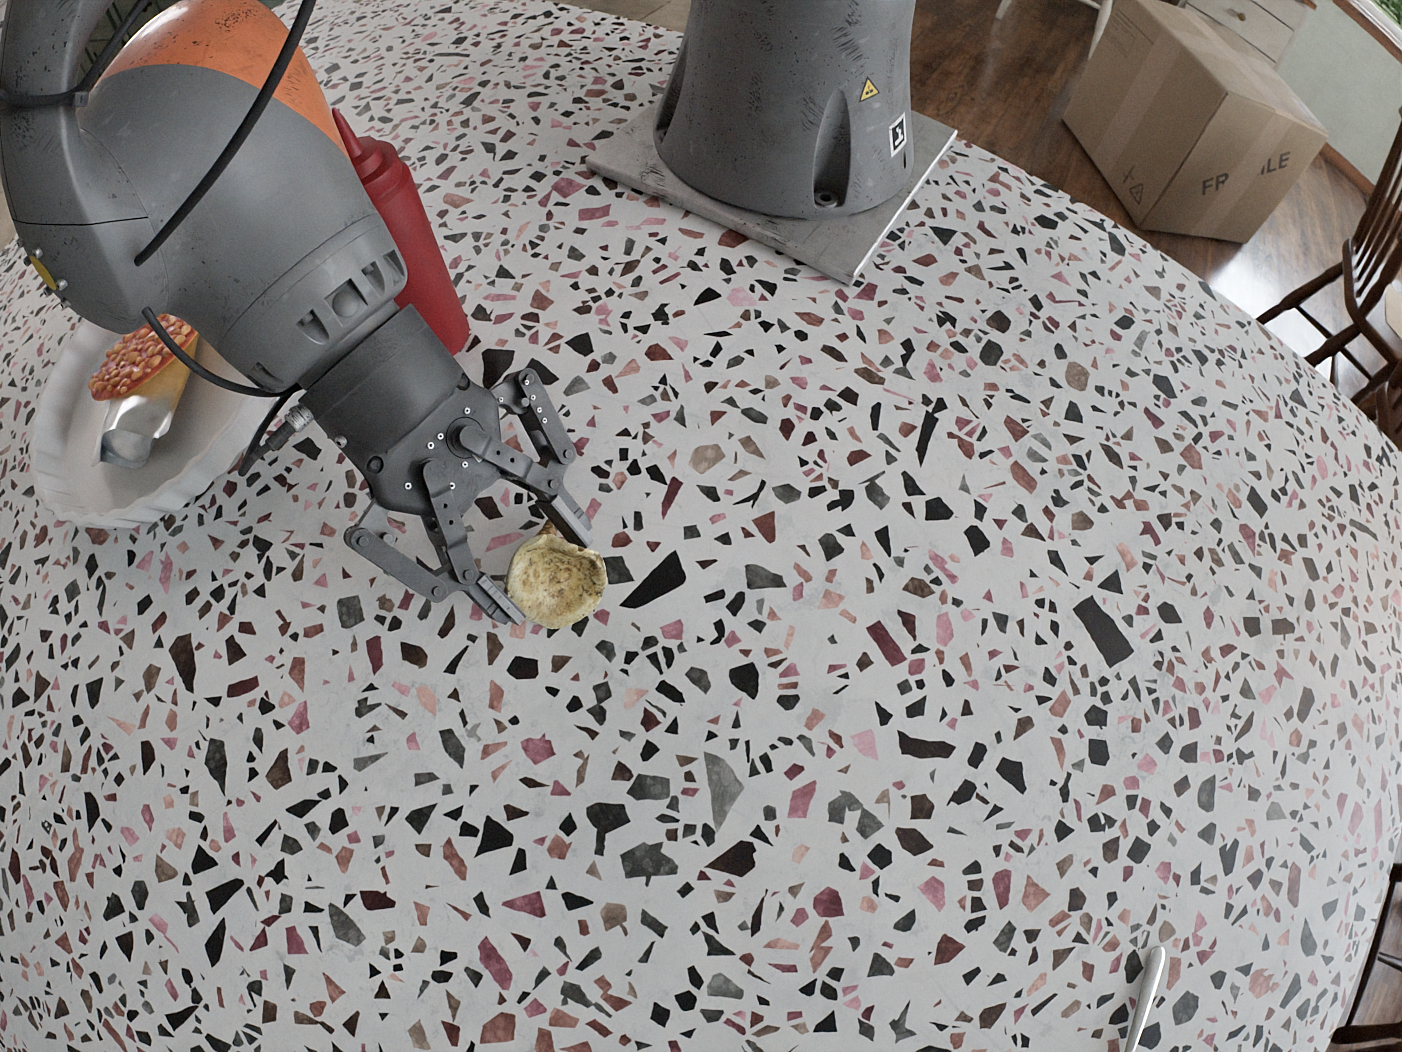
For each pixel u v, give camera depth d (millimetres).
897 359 482
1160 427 470
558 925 352
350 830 366
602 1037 330
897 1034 330
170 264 216
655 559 427
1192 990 328
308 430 458
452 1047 324
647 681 401
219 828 361
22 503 438
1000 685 401
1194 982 329
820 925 353
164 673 394
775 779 382
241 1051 311
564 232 523
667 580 422
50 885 334
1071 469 454
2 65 114
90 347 470
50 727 375
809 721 394
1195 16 1208
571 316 491
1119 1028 323
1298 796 369
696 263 511
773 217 511
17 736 370
